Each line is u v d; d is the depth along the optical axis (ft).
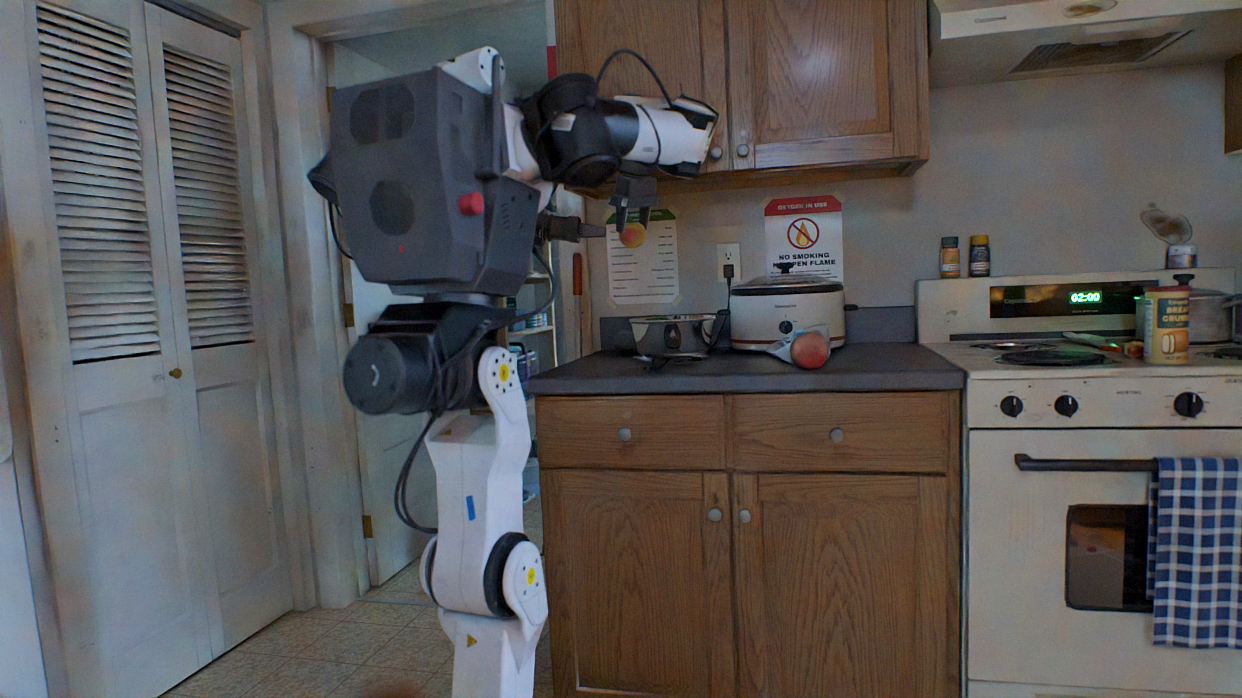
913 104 5.345
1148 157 5.895
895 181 6.404
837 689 4.952
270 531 7.995
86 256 5.954
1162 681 4.314
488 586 3.742
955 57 5.340
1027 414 4.379
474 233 3.453
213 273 7.347
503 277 3.715
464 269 3.465
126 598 6.231
